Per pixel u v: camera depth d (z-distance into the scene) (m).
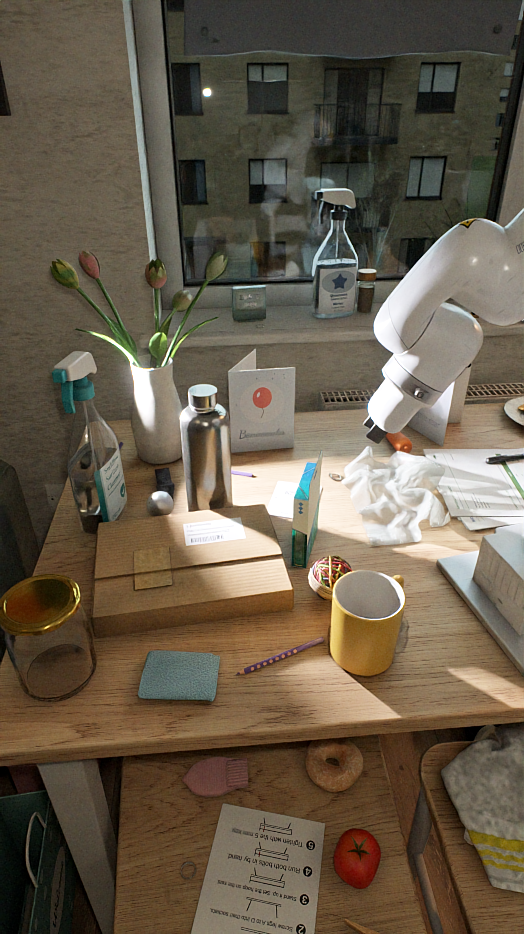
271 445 1.113
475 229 0.580
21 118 1.061
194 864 0.771
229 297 1.437
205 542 0.820
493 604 0.755
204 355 1.333
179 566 0.779
